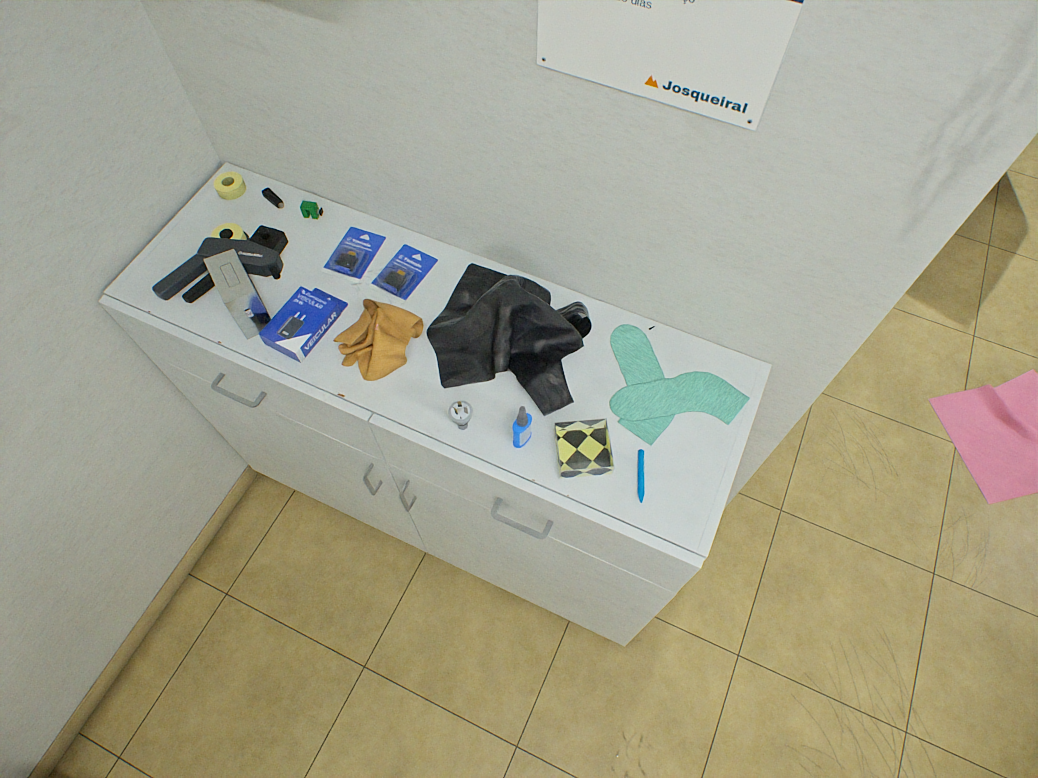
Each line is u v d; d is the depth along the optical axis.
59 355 1.231
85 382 1.309
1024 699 1.745
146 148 1.234
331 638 1.809
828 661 1.788
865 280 0.939
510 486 1.078
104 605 1.614
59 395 1.264
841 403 2.160
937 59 0.670
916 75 0.691
